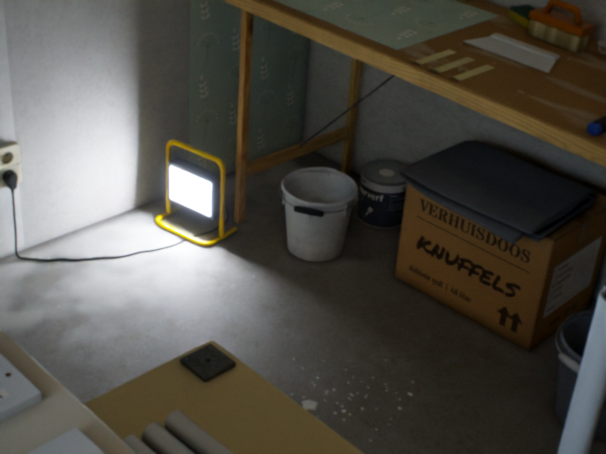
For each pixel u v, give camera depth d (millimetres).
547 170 2975
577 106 2304
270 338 2727
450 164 2805
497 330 2806
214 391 1954
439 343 2760
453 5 2858
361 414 2490
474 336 2798
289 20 2717
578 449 1359
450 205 2655
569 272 2732
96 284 2886
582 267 2790
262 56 3393
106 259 3000
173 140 3089
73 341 2657
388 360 2680
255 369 2610
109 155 3099
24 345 2629
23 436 1306
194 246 3094
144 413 1888
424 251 2902
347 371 2629
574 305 2864
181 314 2792
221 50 3248
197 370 1986
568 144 2196
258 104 3476
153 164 3245
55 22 2766
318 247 3031
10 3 2645
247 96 3011
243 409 1916
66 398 1374
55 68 2828
